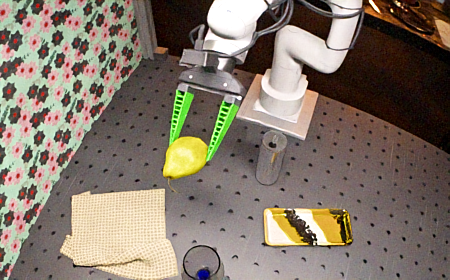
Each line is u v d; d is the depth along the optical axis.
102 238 0.815
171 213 0.838
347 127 0.927
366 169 0.881
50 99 0.695
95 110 0.908
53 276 0.789
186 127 0.920
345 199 0.851
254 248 0.810
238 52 0.490
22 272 0.792
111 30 0.777
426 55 1.046
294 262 0.799
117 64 0.897
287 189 0.858
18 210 0.748
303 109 0.926
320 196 0.852
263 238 0.817
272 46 1.369
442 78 1.108
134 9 0.812
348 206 0.844
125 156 0.892
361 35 1.120
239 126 0.921
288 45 0.682
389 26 0.989
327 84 1.474
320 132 0.918
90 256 0.778
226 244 0.813
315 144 0.904
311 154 0.893
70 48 0.665
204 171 0.874
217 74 0.515
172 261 0.797
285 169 0.876
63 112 0.769
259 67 1.526
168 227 0.827
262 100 0.895
